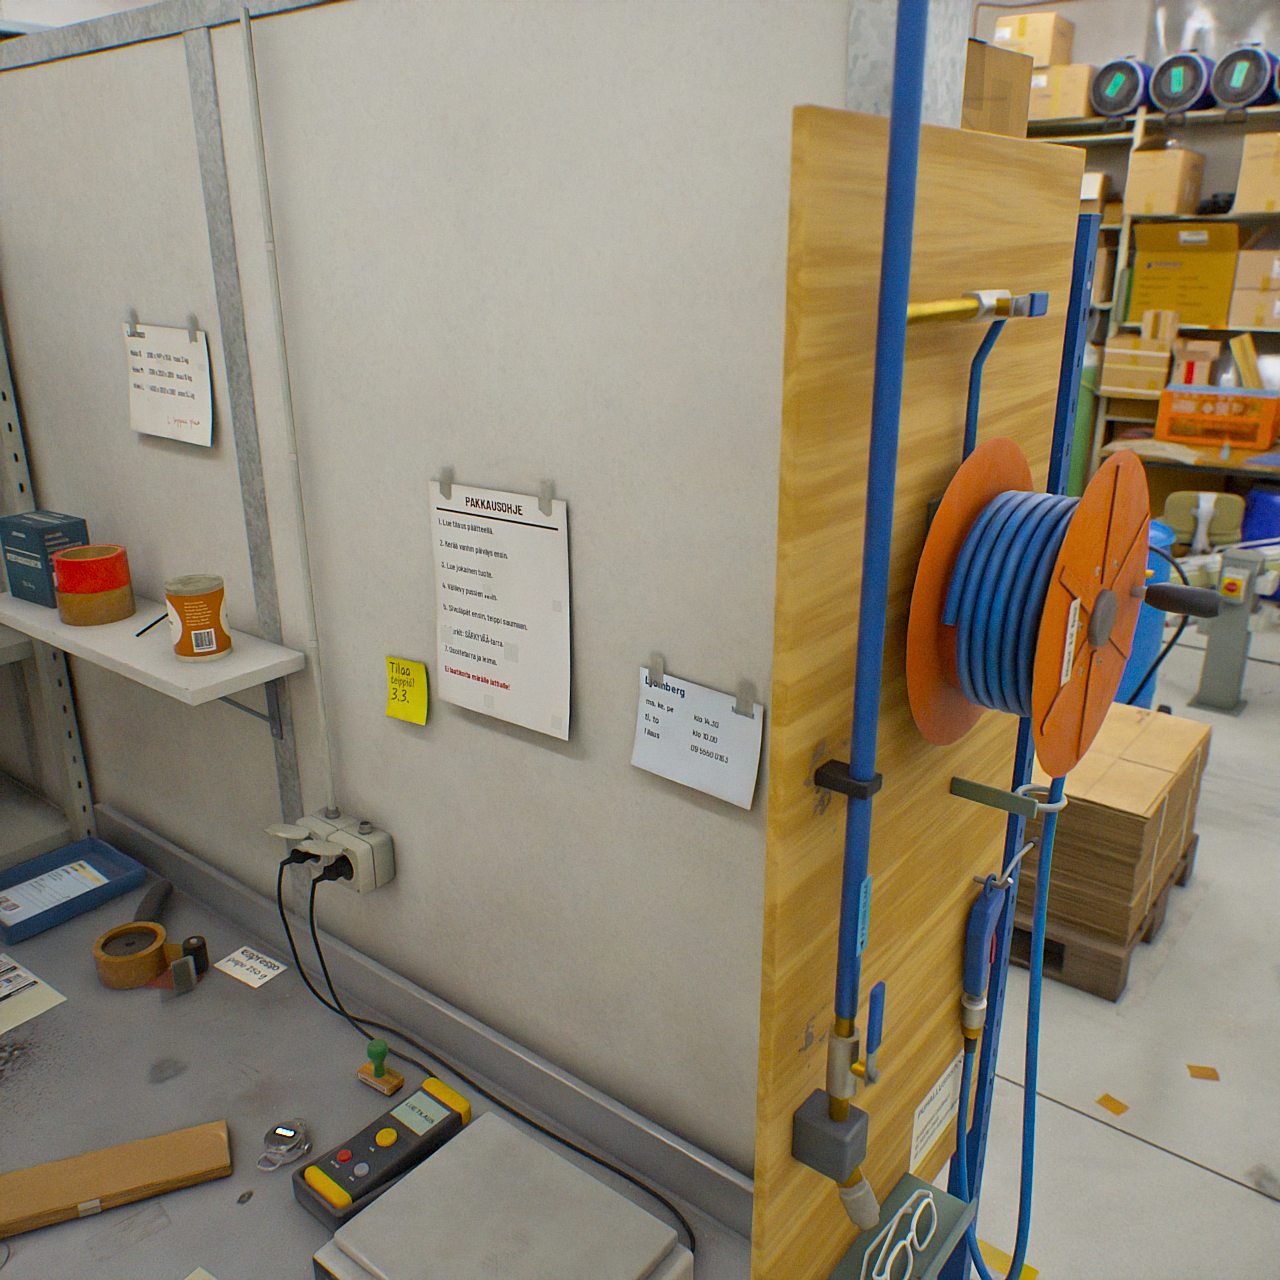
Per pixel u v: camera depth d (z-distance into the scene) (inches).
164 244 58.03
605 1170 52.19
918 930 45.77
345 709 59.11
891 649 37.96
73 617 64.01
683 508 41.52
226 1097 56.82
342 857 59.24
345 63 46.29
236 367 56.69
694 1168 49.47
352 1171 50.36
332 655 58.51
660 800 46.34
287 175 50.48
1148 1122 99.95
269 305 53.87
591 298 41.57
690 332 39.25
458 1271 42.10
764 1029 37.07
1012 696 36.57
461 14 41.81
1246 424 263.72
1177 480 267.74
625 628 44.97
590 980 52.38
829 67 33.61
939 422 37.22
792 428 30.32
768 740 41.95
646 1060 51.39
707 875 45.81
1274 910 131.19
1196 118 260.54
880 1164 48.08
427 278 46.67
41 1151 53.52
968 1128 57.82
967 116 43.43
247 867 70.84
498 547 48.10
